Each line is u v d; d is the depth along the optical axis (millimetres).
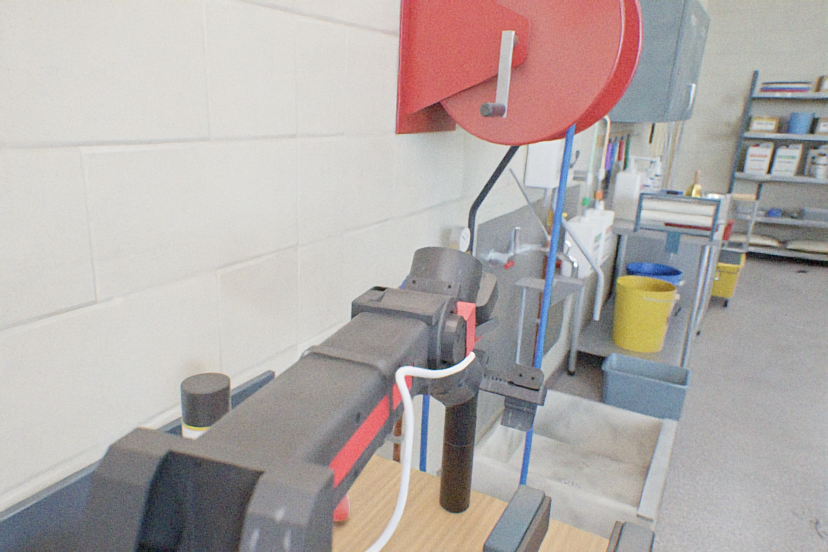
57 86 726
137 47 805
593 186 3408
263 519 211
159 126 852
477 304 570
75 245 776
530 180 2277
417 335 384
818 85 6104
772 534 2332
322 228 1222
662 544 2230
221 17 915
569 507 2061
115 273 832
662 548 2211
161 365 928
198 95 901
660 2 2996
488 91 1339
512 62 1280
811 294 5367
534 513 737
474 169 1866
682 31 2981
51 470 809
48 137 726
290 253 1147
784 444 2947
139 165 835
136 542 224
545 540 889
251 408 276
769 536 2319
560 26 1243
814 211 6270
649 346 3411
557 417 2726
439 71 1358
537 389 574
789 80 6395
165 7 831
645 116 3132
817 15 6202
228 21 928
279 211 1100
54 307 767
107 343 841
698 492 2539
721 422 3109
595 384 3436
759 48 6449
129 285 855
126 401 886
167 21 837
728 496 2528
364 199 1342
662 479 2136
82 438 836
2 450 748
